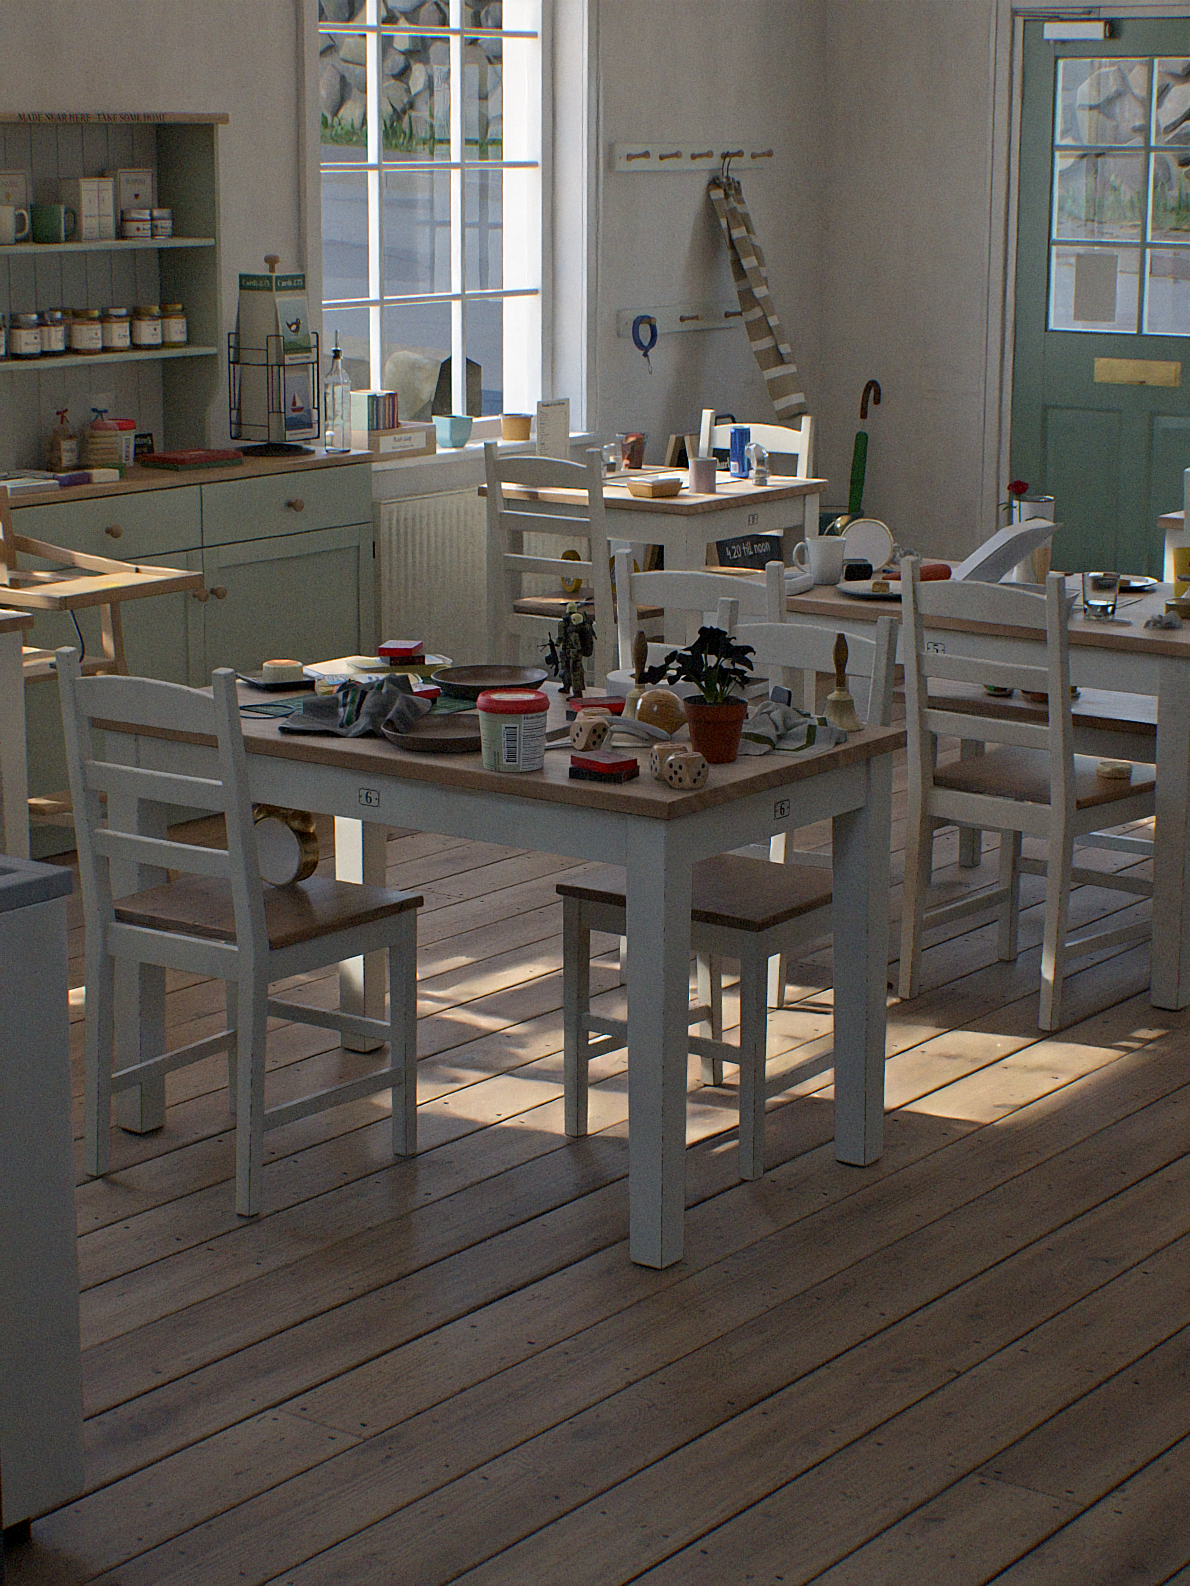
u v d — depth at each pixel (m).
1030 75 9.916
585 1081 5.450
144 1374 4.426
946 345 10.259
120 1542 3.906
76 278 7.748
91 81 7.719
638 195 9.608
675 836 4.695
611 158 9.461
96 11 7.702
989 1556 3.877
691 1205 5.125
